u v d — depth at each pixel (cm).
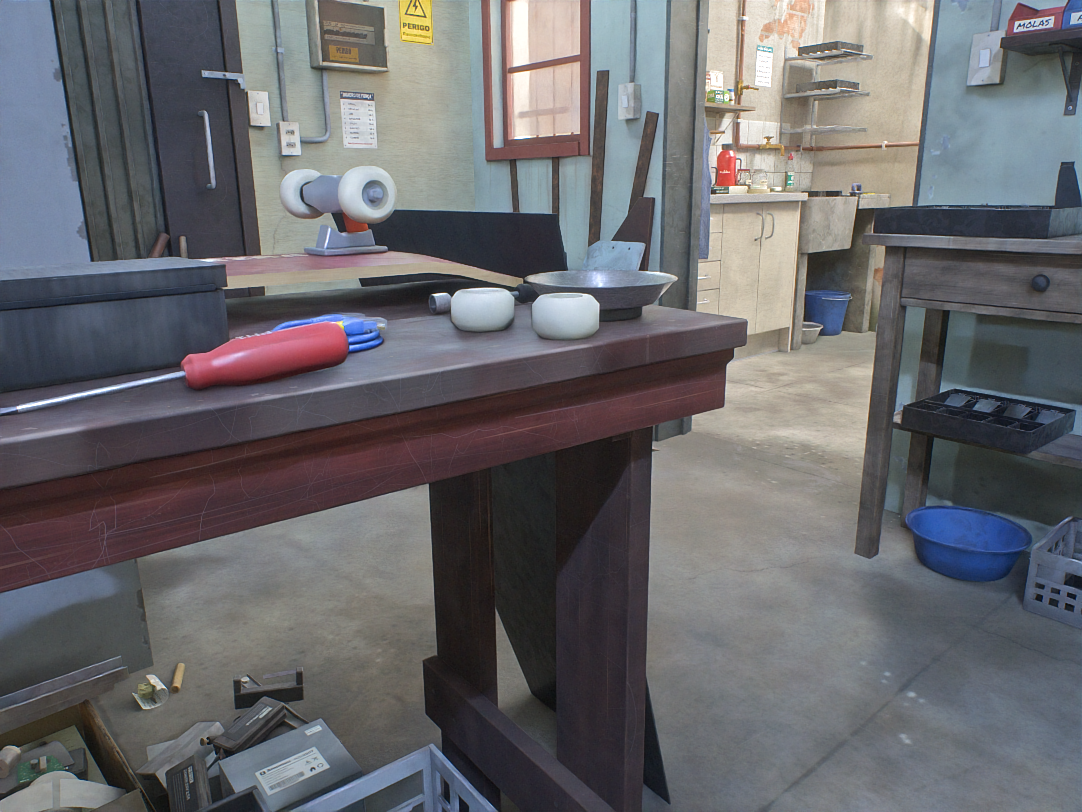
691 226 287.7
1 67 127.5
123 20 254.3
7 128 129.5
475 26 337.5
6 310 46.8
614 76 284.6
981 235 168.7
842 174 515.9
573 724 88.5
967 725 141.3
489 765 101.3
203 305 54.3
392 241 121.4
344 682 155.9
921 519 209.8
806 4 491.8
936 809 122.5
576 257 316.1
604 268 289.9
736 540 216.2
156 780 125.8
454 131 345.7
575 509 81.5
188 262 56.6
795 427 316.3
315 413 48.3
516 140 338.7
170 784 121.5
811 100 514.8
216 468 46.9
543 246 91.6
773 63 481.7
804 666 159.2
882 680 154.4
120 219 264.7
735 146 473.3
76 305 49.2
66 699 118.0
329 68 302.5
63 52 244.6
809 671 157.6
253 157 292.3
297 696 141.3
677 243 286.2
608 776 84.8
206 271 54.2
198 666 161.7
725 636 170.2
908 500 220.3
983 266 172.2
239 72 276.0
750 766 132.0
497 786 100.5
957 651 163.7
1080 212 171.7
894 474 231.6
